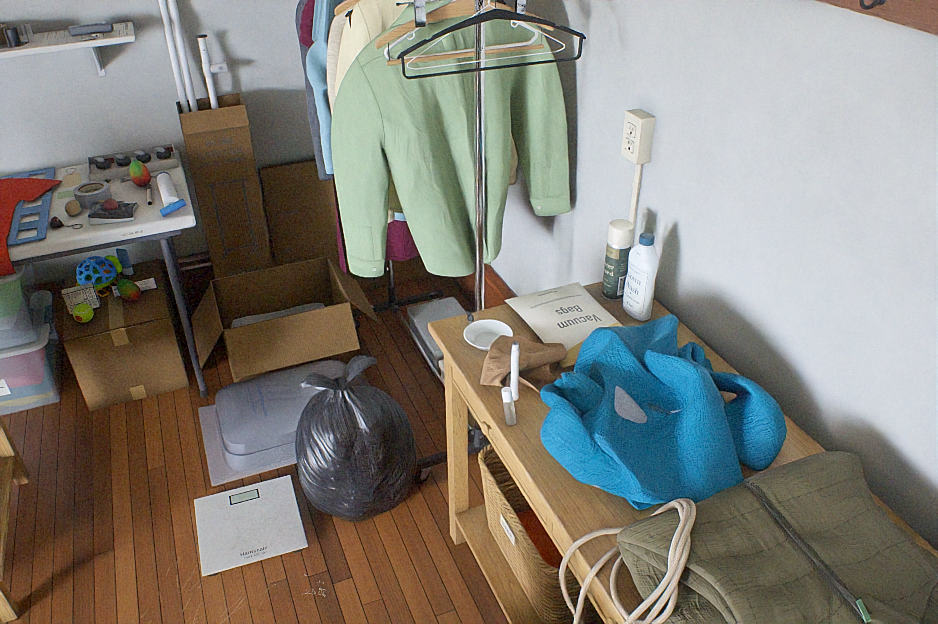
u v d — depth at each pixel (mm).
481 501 2303
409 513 2265
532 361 1547
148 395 2714
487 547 1988
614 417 1359
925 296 1171
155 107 2696
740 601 1025
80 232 2208
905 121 1133
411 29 1673
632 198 1887
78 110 2596
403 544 2168
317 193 3059
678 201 1729
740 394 1480
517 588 1881
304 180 3019
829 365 1401
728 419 1429
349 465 2059
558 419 1329
